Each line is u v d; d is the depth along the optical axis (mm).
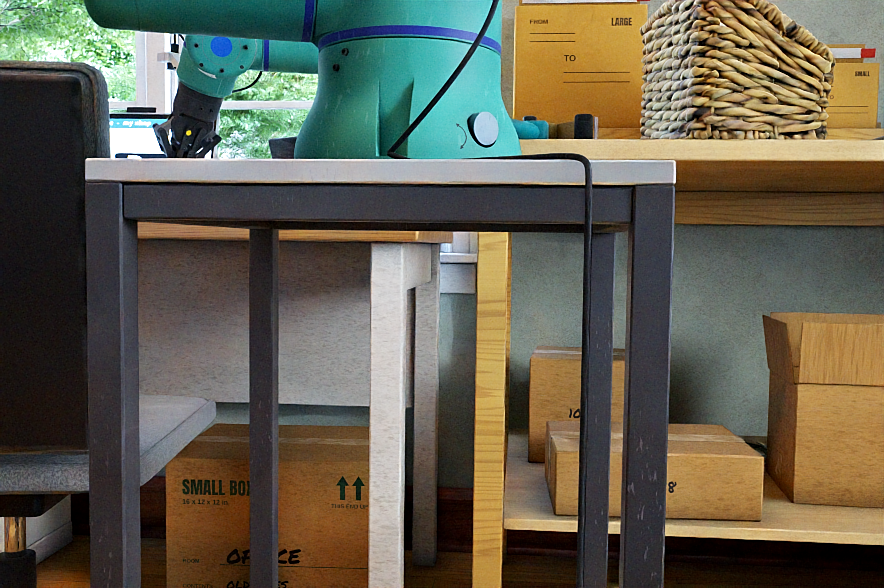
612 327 911
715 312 1942
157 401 1338
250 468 959
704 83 1294
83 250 907
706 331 1946
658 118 1494
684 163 1250
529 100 1787
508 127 712
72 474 987
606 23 1763
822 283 1916
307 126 707
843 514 1334
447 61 680
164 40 2042
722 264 1934
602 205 557
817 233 1911
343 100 684
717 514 1293
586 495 924
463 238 1971
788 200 1826
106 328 593
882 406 1358
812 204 1822
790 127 1287
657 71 1514
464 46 687
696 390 1956
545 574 1866
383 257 1303
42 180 892
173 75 2075
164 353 1943
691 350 1952
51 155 889
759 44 1275
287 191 577
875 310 1909
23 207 896
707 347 1948
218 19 688
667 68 1460
